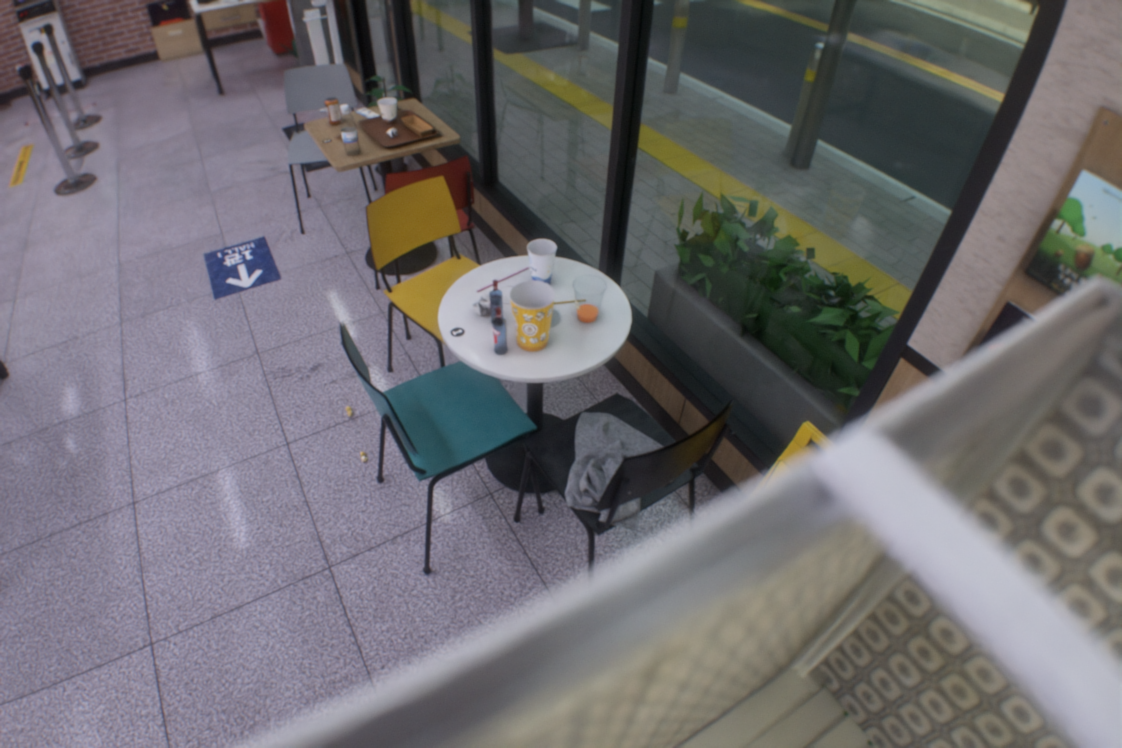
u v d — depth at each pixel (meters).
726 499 2.201
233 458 2.301
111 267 3.234
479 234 3.474
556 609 0.253
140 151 4.355
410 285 2.359
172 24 5.883
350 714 0.220
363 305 2.991
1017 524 0.579
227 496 2.176
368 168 3.695
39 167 4.241
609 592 0.257
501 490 2.218
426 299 2.306
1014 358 0.370
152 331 2.837
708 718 0.898
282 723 1.628
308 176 3.986
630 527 1.601
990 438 0.552
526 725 0.238
